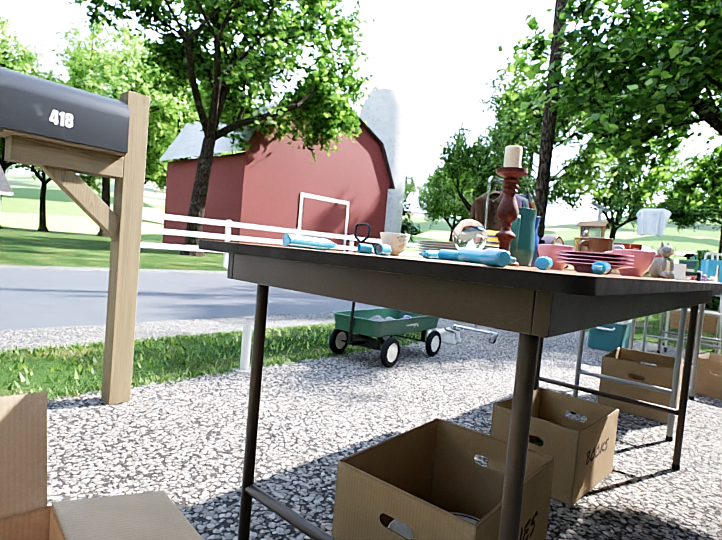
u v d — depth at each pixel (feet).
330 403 7.413
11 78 5.317
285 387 8.040
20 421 2.448
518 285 1.646
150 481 4.633
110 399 6.538
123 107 6.234
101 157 6.162
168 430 5.869
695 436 7.367
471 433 4.316
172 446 5.437
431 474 4.540
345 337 11.074
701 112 24.348
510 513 1.985
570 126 35.504
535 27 30.605
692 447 6.873
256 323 3.201
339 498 3.443
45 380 7.348
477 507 4.281
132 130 6.416
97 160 6.130
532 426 5.164
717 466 6.251
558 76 23.064
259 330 3.200
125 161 6.387
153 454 5.201
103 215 6.291
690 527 4.657
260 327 3.199
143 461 5.008
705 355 10.719
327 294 2.522
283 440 5.865
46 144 5.698
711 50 28.843
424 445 4.381
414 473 4.287
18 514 2.352
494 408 5.488
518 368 1.977
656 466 6.072
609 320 2.366
